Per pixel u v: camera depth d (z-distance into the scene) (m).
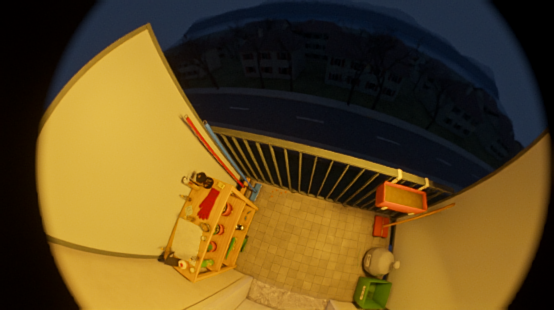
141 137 0.497
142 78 0.388
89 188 0.219
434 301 0.410
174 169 0.786
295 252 1.420
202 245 0.762
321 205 1.690
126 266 0.331
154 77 0.453
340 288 1.178
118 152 0.375
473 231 0.399
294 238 1.501
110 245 0.293
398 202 0.810
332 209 1.659
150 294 0.301
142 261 0.488
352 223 1.559
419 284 0.646
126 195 0.440
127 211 0.443
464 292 0.240
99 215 0.262
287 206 1.694
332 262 1.344
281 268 1.327
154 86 0.477
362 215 1.600
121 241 0.373
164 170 0.702
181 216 0.855
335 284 1.208
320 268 1.316
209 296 0.601
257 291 1.179
